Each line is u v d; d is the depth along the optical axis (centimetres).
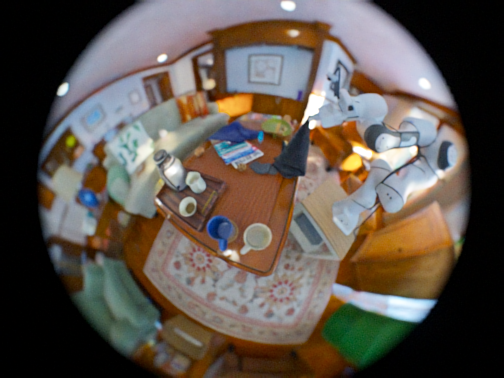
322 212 43.8
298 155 42.8
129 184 47.7
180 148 83.0
